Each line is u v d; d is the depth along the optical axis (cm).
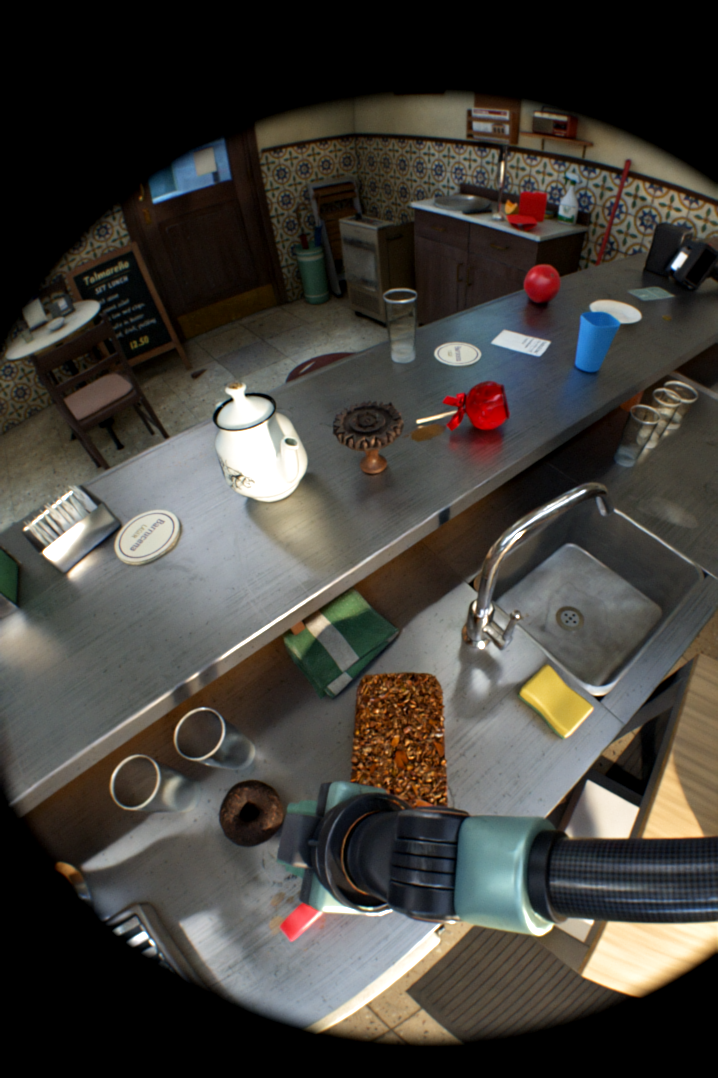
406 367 80.9
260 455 51.6
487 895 15.4
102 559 54.4
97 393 191.4
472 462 64.7
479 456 65.5
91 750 40.4
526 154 207.0
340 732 58.8
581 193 202.1
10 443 247.4
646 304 101.1
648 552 82.0
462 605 70.6
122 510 59.7
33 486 220.2
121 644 47.1
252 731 58.8
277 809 49.6
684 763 52.6
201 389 270.3
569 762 56.2
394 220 314.1
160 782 54.3
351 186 303.5
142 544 55.2
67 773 39.7
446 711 60.5
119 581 52.3
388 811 24.5
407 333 88.9
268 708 60.8
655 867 13.2
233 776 55.2
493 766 56.1
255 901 46.5
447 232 235.4
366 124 267.2
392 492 61.1
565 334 89.4
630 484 87.3
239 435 50.0
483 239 220.7
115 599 50.7
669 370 86.0
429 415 71.7
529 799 53.6
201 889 46.9
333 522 57.8
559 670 63.9
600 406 73.6
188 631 48.2
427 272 266.7
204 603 50.4
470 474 63.2
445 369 80.4
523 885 14.9
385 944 44.1
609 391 76.3
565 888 14.5
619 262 120.3
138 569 53.4
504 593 89.8
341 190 300.8
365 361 82.4
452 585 73.0
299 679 63.4
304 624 64.3
